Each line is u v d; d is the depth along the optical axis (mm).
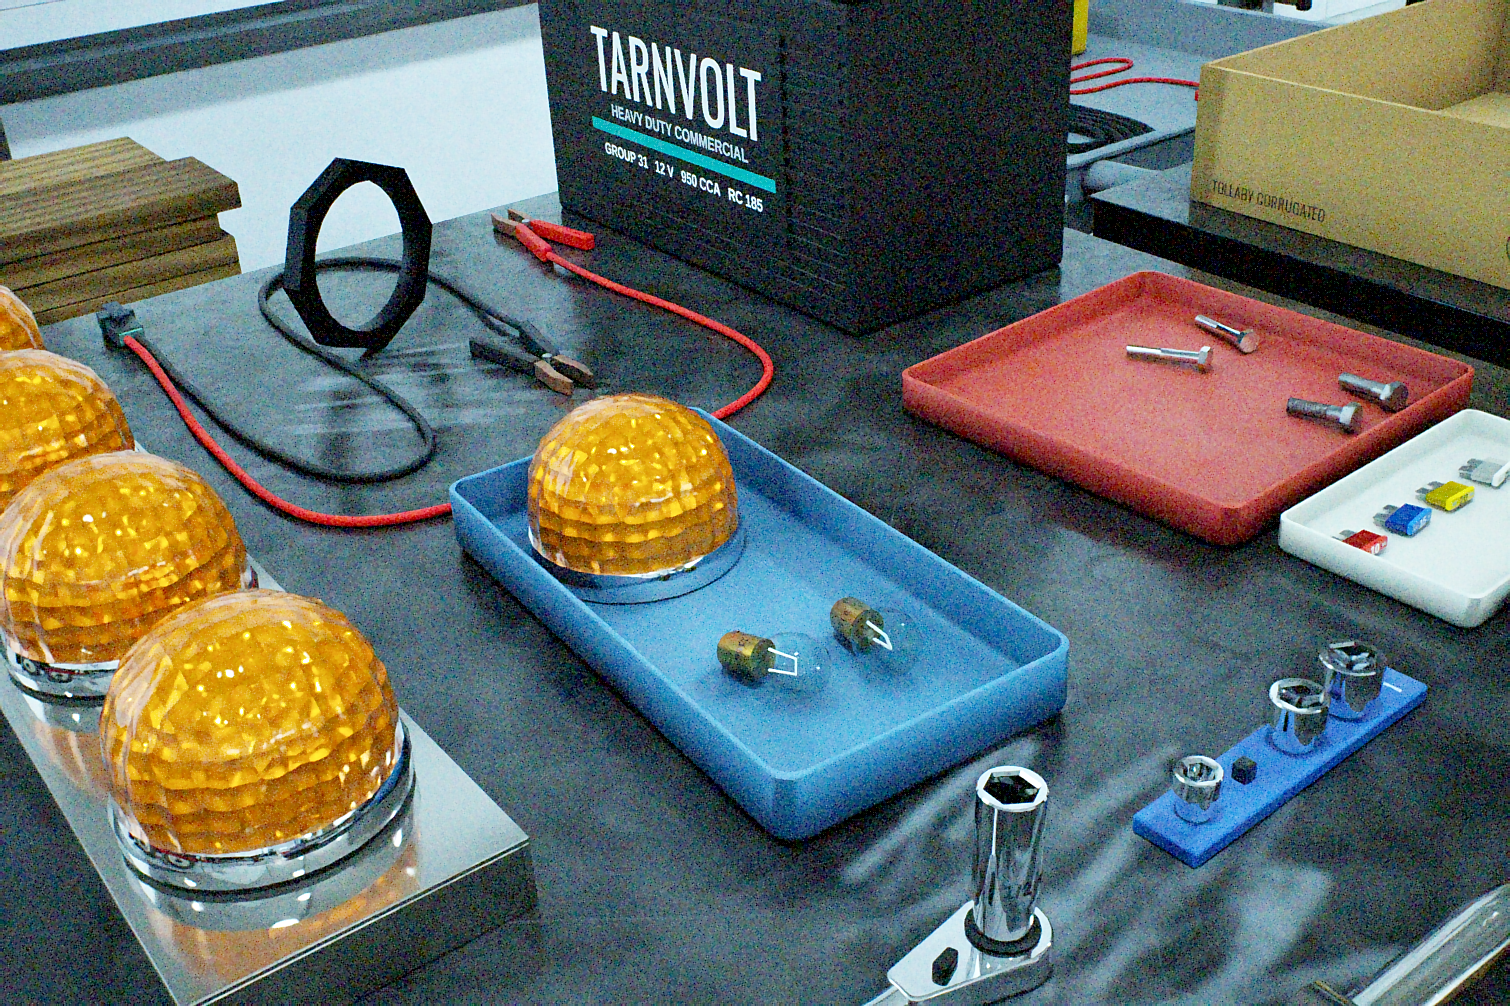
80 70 2953
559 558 666
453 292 988
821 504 687
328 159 3363
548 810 551
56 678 568
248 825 472
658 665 619
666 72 955
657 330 920
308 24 3179
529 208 1124
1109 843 523
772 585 667
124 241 2312
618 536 648
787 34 853
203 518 584
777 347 890
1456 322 905
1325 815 530
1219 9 1698
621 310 949
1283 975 470
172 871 478
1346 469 718
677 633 638
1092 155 1269
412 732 547
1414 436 751
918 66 851
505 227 1073
